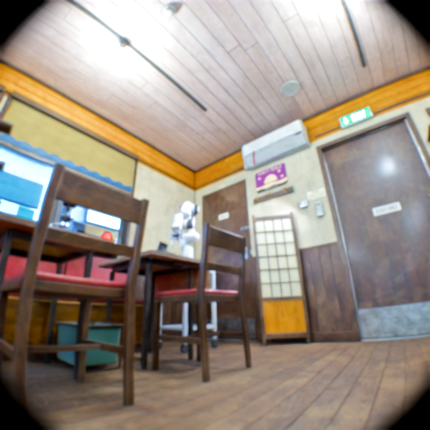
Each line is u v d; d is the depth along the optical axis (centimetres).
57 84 225.9
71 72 215.2
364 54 204.3
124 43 190.3
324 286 223.0
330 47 200.6
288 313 222.7
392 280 193.4
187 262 175.7
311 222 248.9
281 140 278.1
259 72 227.9
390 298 190.4
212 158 360.6
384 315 189.4
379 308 193.4
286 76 232.0
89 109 260.1
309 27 184.3
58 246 114.0
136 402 79.6
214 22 181.8
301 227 254.2
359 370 105.8
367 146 238.1
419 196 196.3
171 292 138.0
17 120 193.8
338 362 127.6
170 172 346.5
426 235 185.4
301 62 216.7
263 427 59.4
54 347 79.9
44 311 144.4
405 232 196.8
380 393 72.0
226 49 204.9
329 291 218.8
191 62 216.2
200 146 333.7
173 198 337.5
